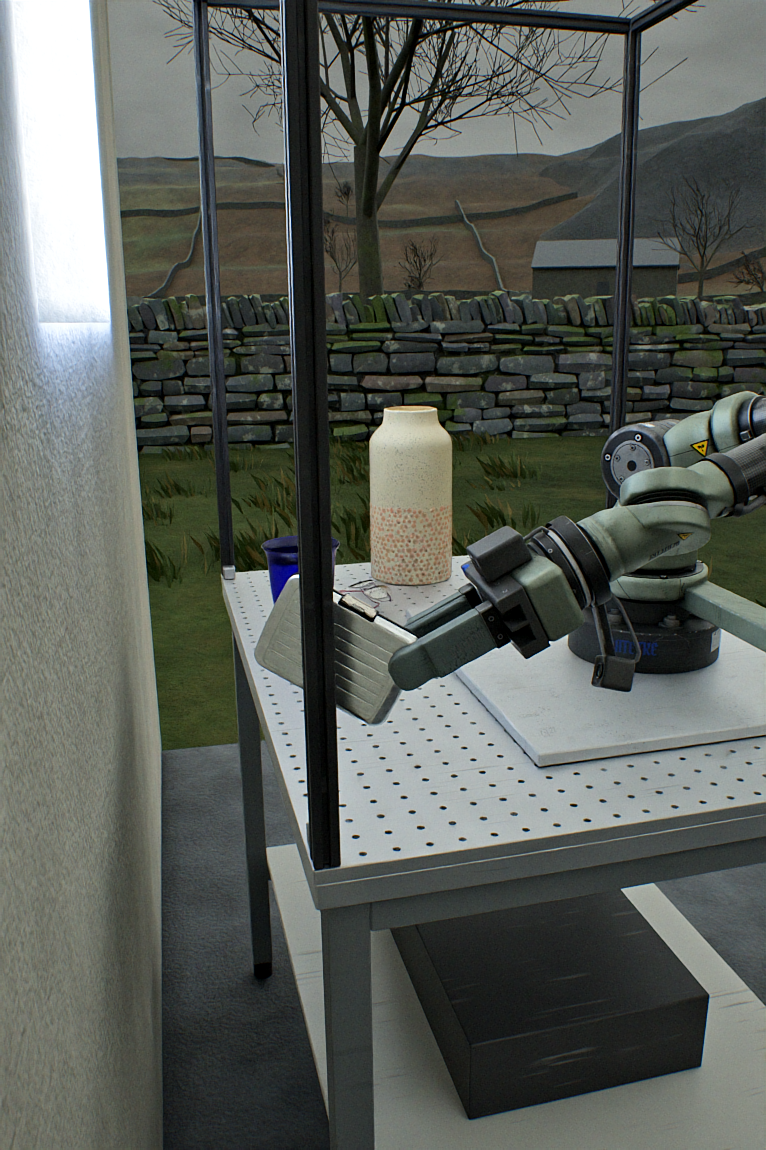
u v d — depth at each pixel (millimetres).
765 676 986
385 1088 1084
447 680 1027
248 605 1305
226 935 1745
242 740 1503
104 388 1287
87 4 1384
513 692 955
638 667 998
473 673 1007
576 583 643
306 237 567
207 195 1311
